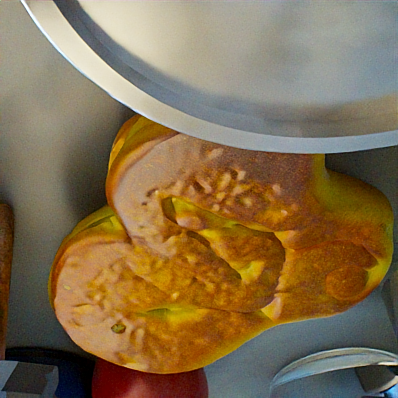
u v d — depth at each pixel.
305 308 0.305
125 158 0.254
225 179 0.255
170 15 0.145
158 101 0.156
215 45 0.152
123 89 0.153
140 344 0.312
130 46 0.151
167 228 0.269
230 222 0.271
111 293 0.291
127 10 0.144
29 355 0.425
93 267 0.282
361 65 0.157
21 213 0.331
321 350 0.446
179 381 0.376
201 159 0.248
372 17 0.147
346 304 0.308
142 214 0.265
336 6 0.145
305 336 0.432
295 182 0.258
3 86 0.270
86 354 0.442
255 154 0.247
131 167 0.253
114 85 0.152
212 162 0.249
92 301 0.294
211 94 0.163
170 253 0.277
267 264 0.286
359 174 0.317
